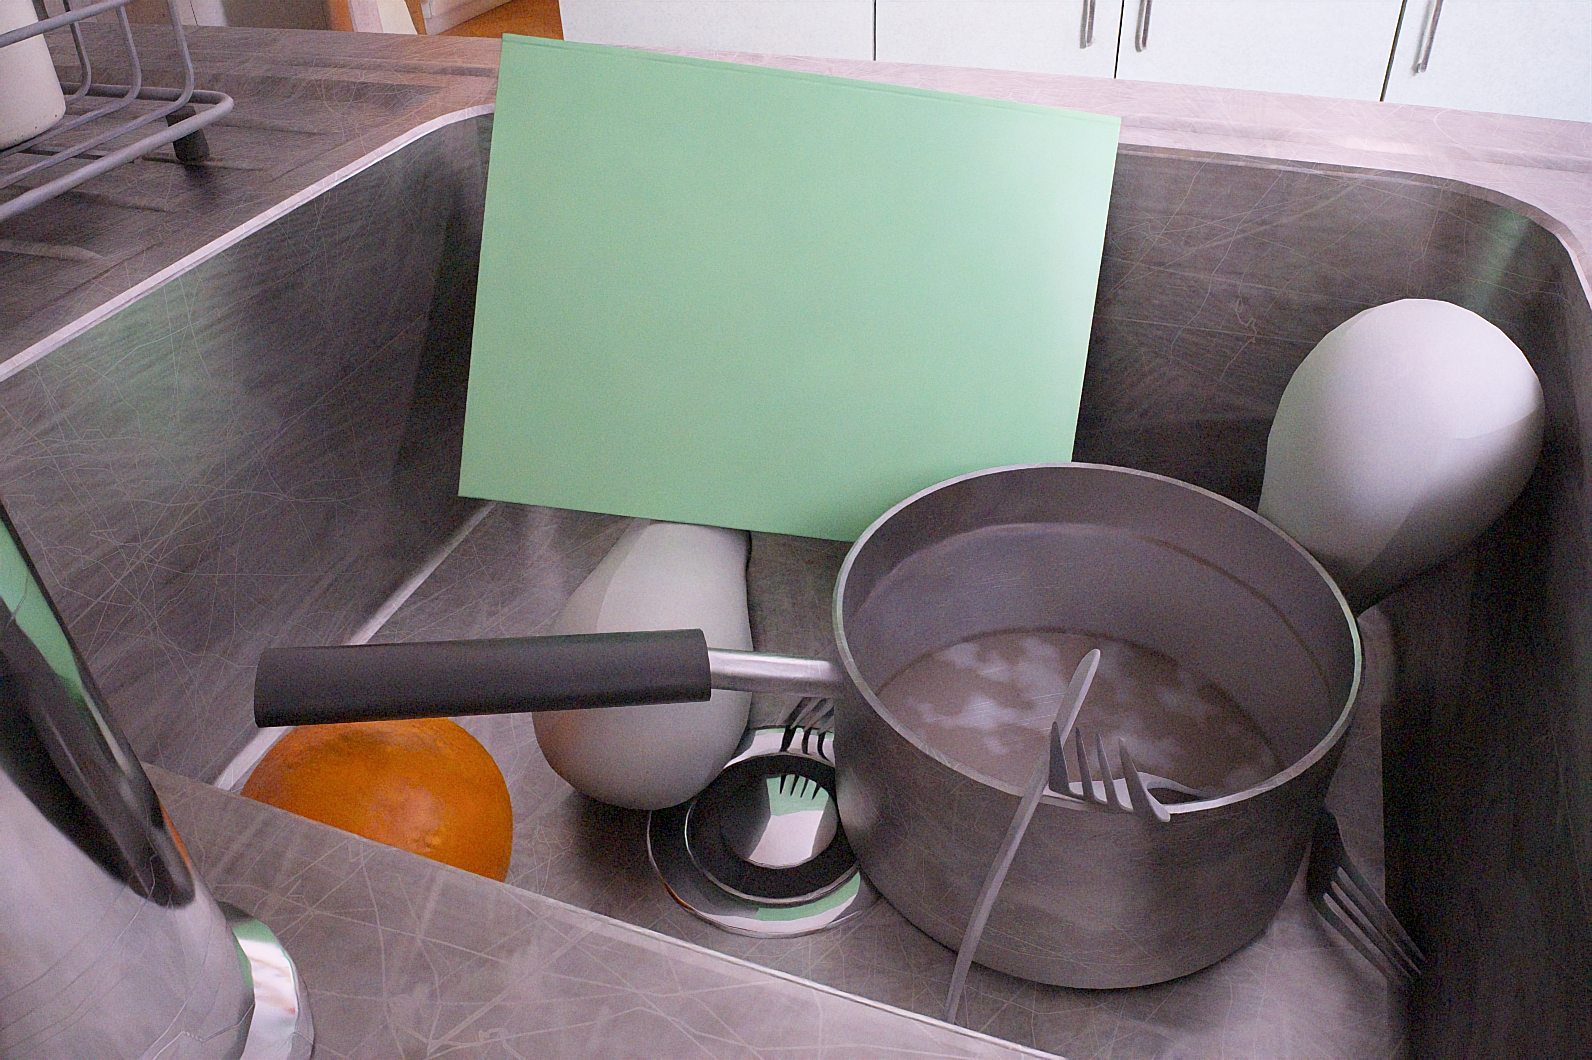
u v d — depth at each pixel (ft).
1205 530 1.355
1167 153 1.433
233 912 0.559
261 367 1.389
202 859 0.618
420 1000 0.548
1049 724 1.411
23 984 0.381
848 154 1.409
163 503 1.280
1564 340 1.143
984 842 1.051
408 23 10.844
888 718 1.071
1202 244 1.470
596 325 1.423
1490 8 5.271
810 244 1.421
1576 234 1.199
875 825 1.177
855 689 1.115
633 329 1.426
